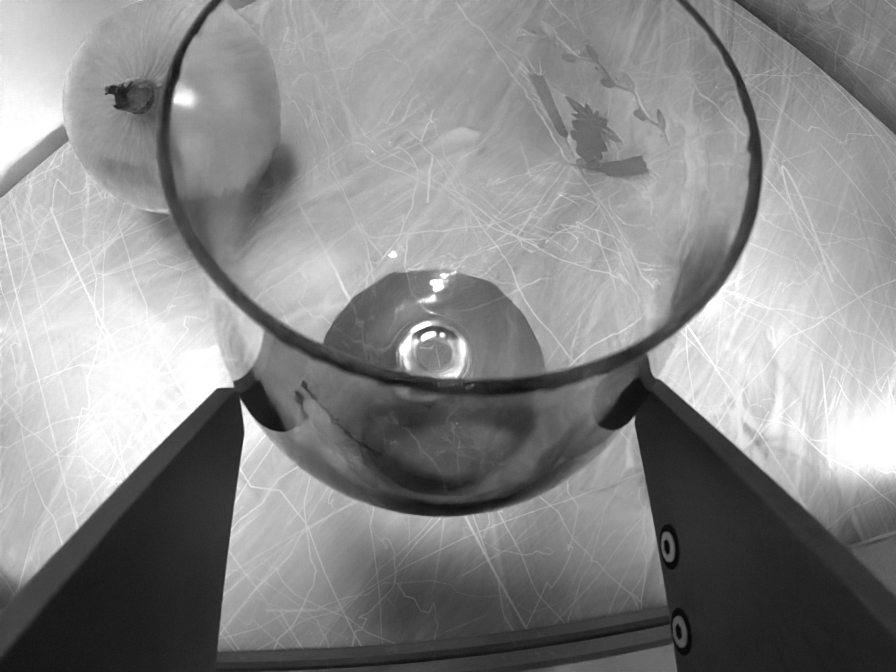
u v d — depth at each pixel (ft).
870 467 0.639
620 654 0.442
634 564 0.591
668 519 0.301
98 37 0.492
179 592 0.242
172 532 0.242
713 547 0.246
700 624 0.253
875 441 0.650
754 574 0.208
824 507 0.620
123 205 0.690
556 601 0.575
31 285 0.648
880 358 0.688
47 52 0.652
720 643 0.231
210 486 0.291
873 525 0.615
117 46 0.485
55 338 0.629
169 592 0.232
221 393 0.334
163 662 0.217
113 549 0.191
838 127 0.814
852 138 0.810
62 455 0.587
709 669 0.238
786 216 0.747
